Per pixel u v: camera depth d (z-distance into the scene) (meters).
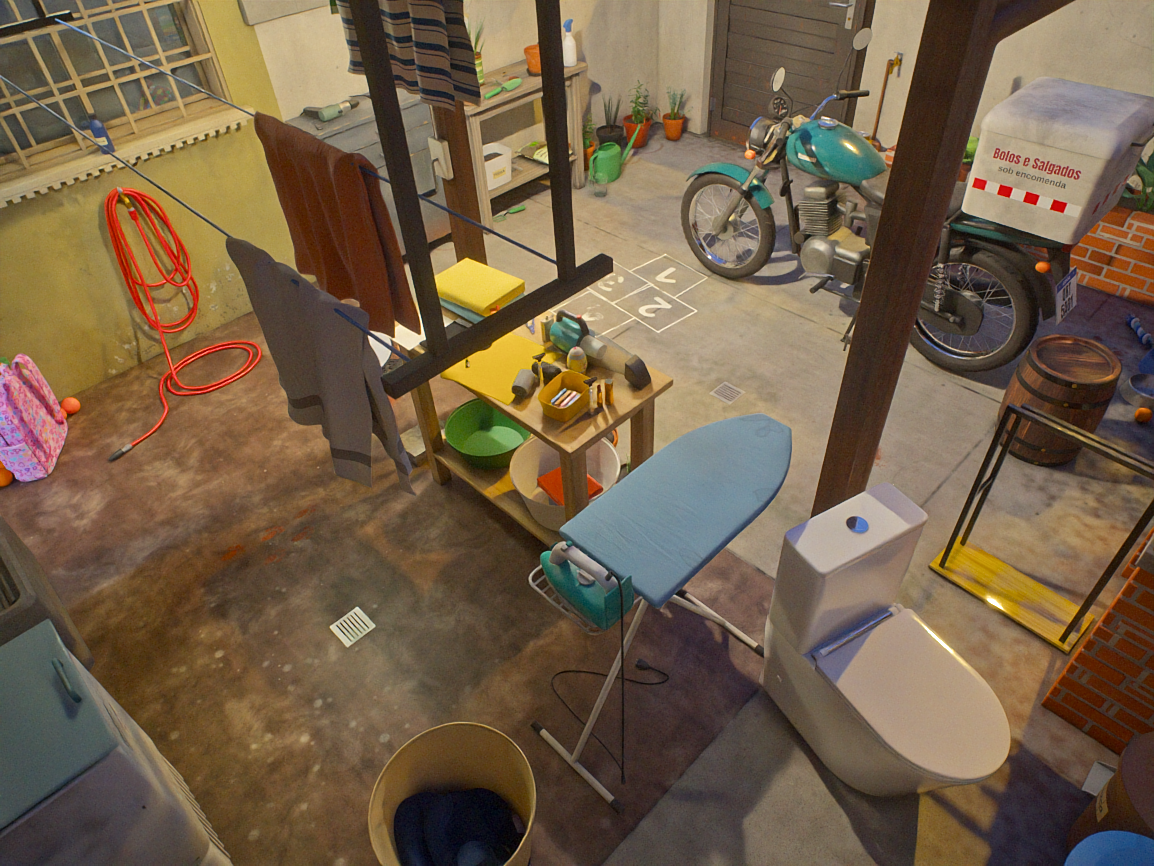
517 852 1.841
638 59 5.641
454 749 2.148
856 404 2.010
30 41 3.159
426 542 3.077
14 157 3.399
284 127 1.522
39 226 3.475
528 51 4.651
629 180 5.353
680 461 2.125
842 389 2.018
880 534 1.997
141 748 1.944
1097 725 2.325
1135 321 3.797
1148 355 3.561
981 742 1.940
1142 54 3.712
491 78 4.673
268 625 2.831
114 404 3.841
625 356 2.547
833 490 2.237
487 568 2.966
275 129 1.538
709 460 2.121
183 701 2.624
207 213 3.973
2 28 2.231
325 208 1.534
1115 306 3.971
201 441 3.600
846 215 3.611
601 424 2.310
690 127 5.892
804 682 2.235
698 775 2.346
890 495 2.092
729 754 2.388
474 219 2.985
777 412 3.523
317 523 3.184
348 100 4.180
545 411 2.337
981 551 2.860
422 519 3.168
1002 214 2.902
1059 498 3.060
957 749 1.930
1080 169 2.633
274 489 3.342
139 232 3.784
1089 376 2.946
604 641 2.704
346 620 2.826
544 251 4.705
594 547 1.922
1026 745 2.356
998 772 2.302
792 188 5.129
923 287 1.844
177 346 4.181
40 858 1.599
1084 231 2.785
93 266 3.709
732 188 4.004
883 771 2.056
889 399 2.076
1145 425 3.330
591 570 1.709
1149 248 3.810
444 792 2.241
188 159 3.788
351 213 1.461
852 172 3.383
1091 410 2.955
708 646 2.666
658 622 2.748
